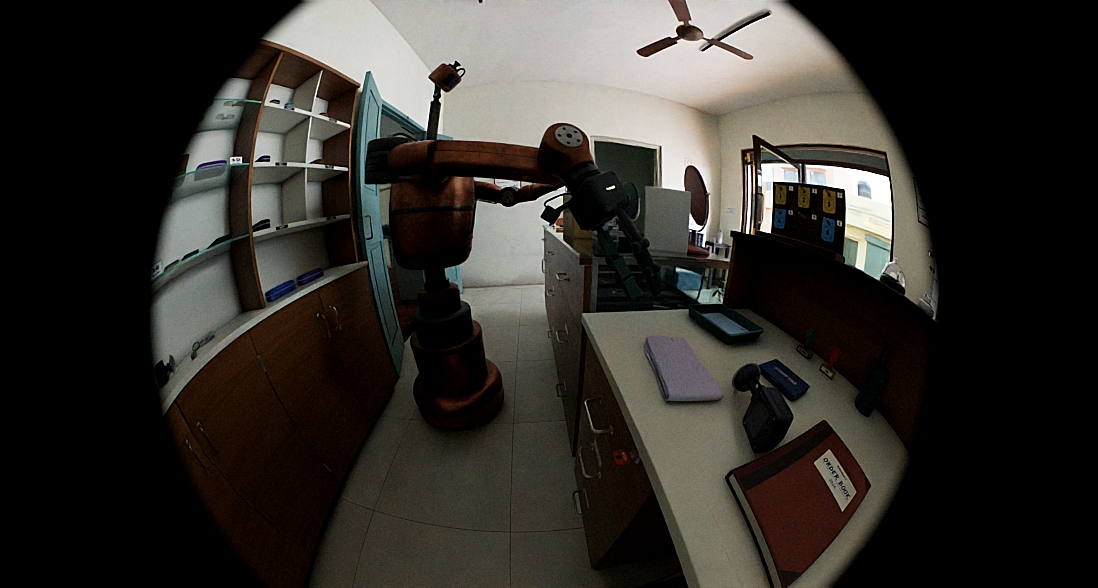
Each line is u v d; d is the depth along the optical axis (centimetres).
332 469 63.5
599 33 125.7
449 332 105.1
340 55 47.9
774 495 12.5
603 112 262.8
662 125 269.0
